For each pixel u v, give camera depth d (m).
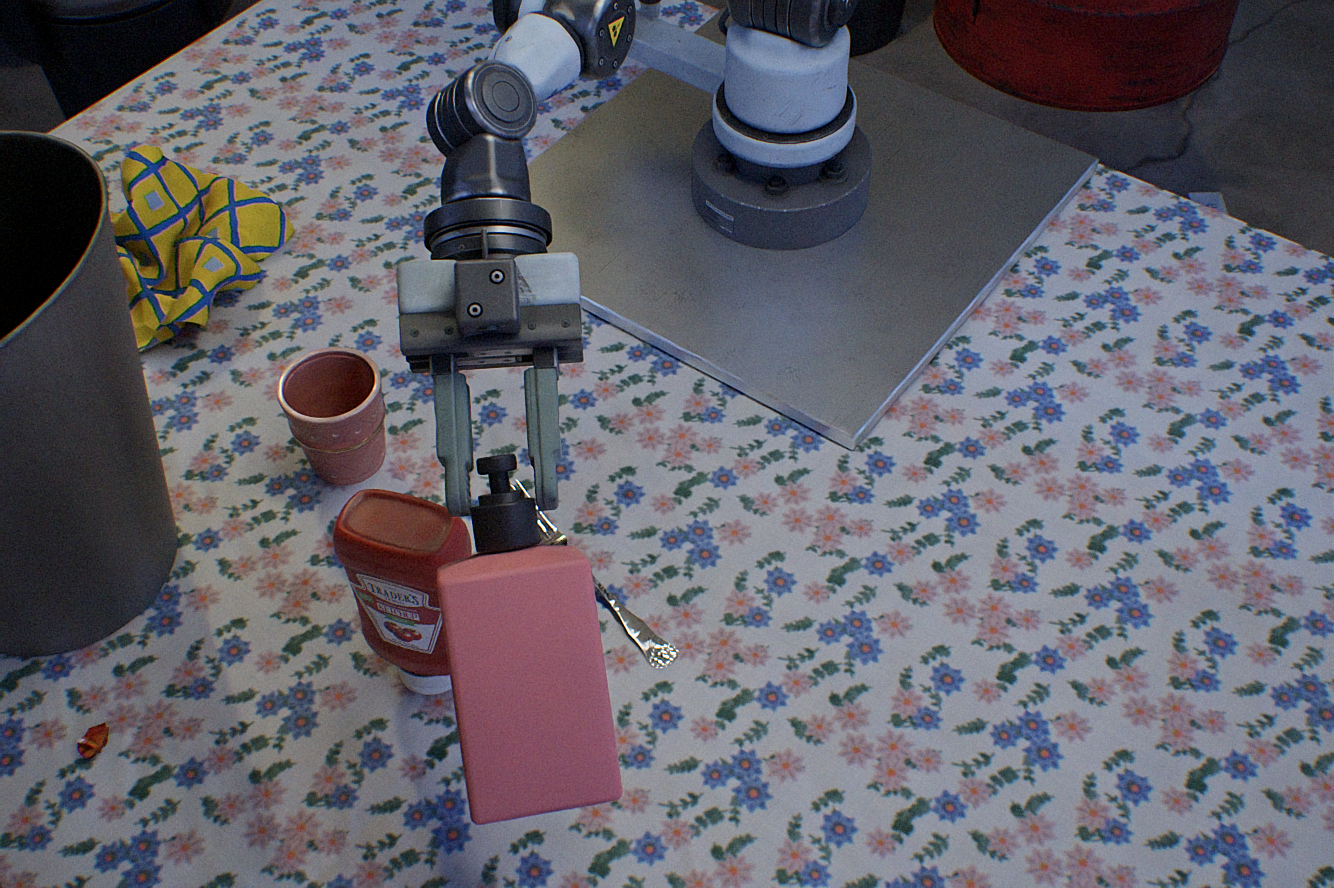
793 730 0.995
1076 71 2.790
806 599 1.064
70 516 0.950
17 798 0.972
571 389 1.202
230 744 0.996
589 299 1.248
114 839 0.952
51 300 0.851
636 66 1.490
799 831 0.948
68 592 0.993
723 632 1.047
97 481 0.956
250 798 0.969
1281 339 1.225
